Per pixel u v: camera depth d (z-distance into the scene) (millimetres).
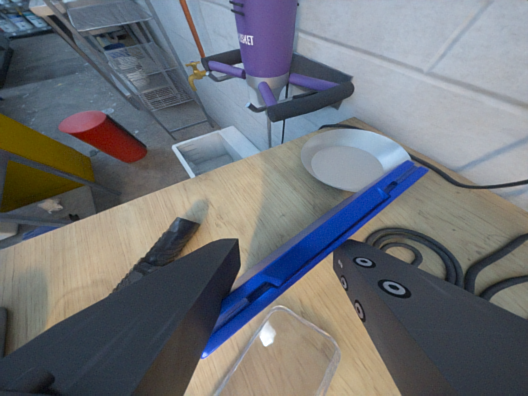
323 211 222
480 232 199
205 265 66
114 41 1819
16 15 3357
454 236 198
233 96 844
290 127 584
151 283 56
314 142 253
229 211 228
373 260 66
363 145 261
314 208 225
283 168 265
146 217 229
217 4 486
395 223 209
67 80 2394
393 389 136
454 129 233
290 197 236
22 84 2389
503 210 212
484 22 164
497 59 171
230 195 242
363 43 256
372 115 316
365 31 245
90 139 1130
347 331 156
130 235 216
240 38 261
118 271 193
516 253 185
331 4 258
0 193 612
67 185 1271
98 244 212
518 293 166
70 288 186
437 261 184
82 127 1055
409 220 210
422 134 268
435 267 181
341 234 82
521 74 166
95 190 1313
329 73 330
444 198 224
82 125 1058
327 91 270
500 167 219
